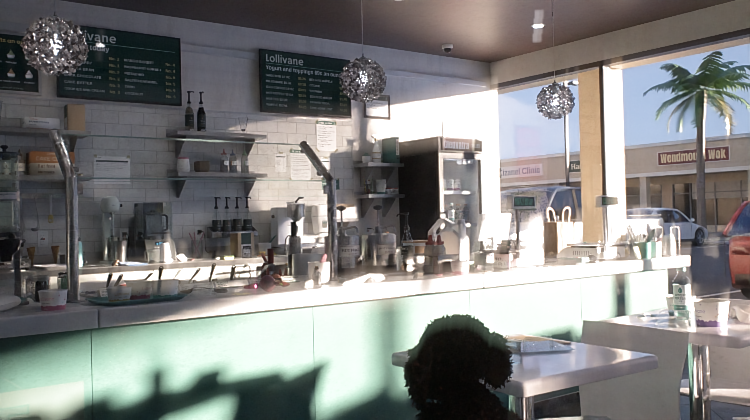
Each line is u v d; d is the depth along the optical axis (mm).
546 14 6367
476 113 8190
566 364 2104
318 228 6827
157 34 6068
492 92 8347
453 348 1008
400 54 7574
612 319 2964
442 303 3925
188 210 6183
